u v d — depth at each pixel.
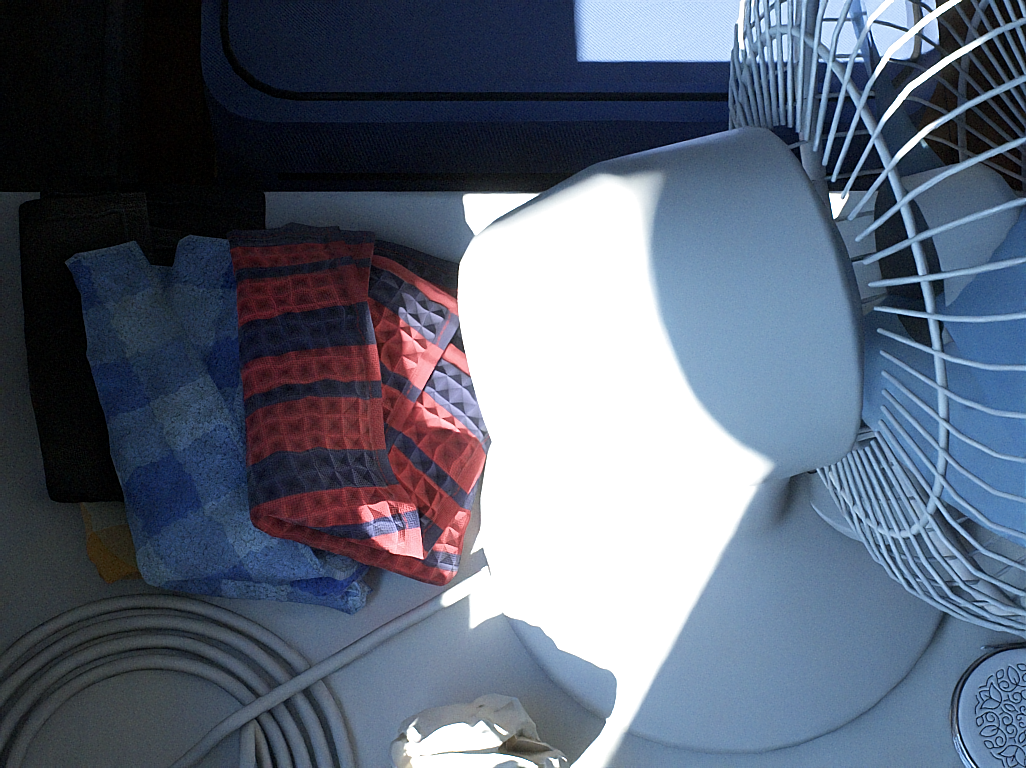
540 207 0.598
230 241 0.857
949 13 1.819
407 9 1.010
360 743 0.819
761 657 0.814
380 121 0.997
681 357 0.570
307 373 0.816
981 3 0.663
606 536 0.824
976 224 0.611
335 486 0.801
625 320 0.570
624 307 0.571
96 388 0.835
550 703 0.828
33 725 0.808
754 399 0.578
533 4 1.015
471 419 0.849
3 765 0.808
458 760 0.773
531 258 0.582
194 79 1.754
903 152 0.547
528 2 1.016
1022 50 1.810
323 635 0.833
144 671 0.823
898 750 0.830
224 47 1.001
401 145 1.021
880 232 0.656
